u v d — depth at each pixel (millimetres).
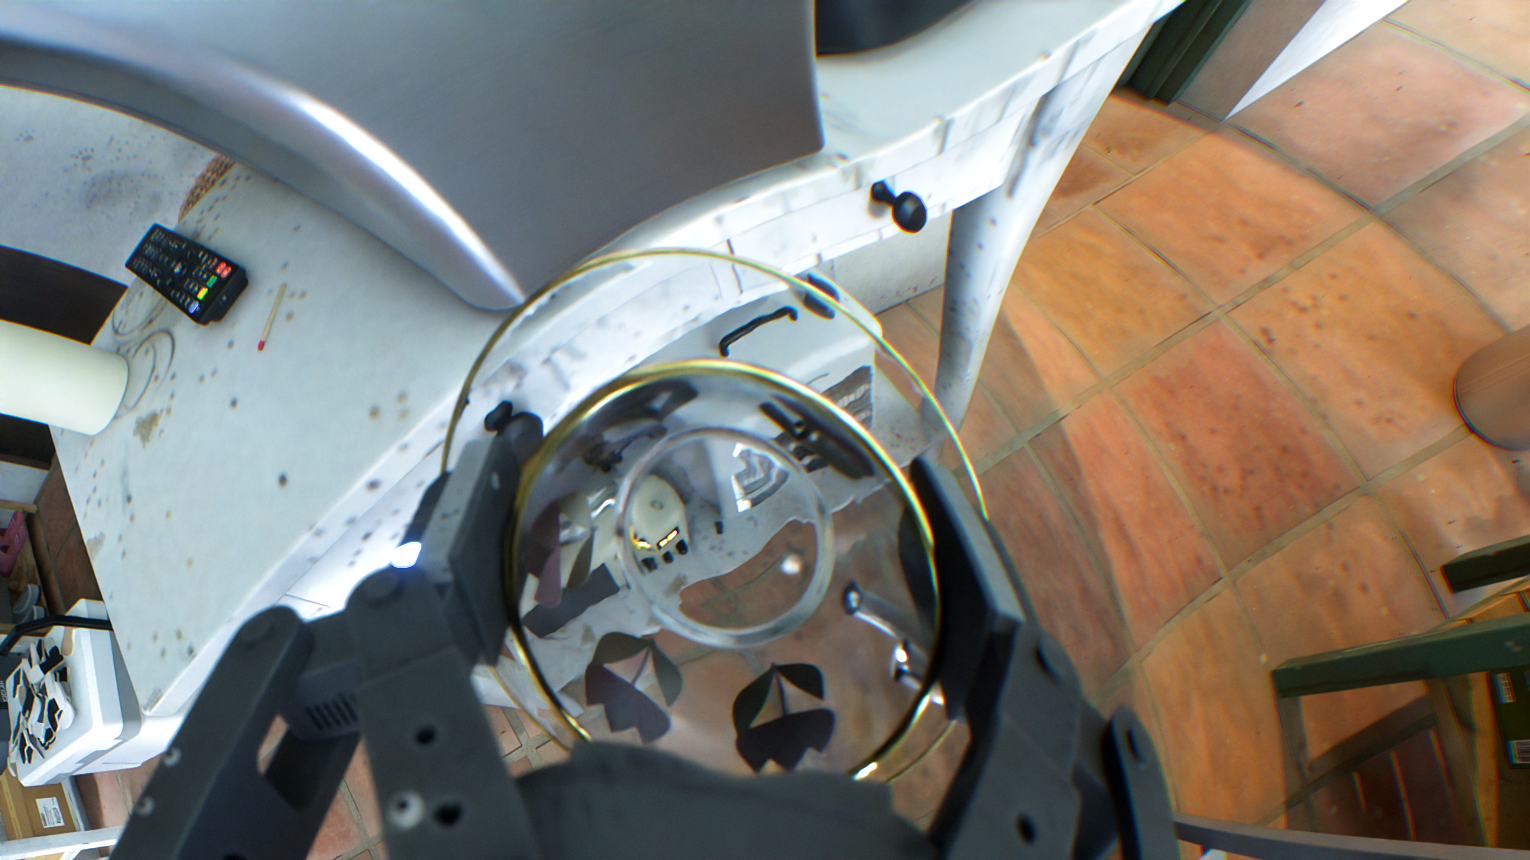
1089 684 263
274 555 271
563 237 121
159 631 340
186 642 324
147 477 331
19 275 1254
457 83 52
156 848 71
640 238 120
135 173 961
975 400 258
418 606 68
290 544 263
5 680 1772
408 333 199
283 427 254
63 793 1780
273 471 263
